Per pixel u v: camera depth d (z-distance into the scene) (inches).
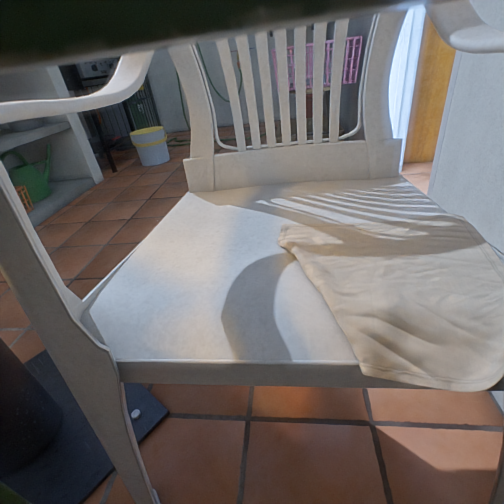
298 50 20.51
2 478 22.95
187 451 23.22
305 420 24.09
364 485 20.06
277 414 24.72
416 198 18.69
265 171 23.64
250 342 12.00
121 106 112.47
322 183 23.04
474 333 10.74
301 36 20.19
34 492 21.86
